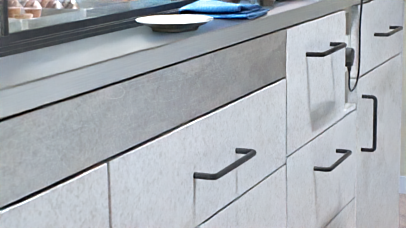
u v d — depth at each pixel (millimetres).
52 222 1024
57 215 1033
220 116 1439
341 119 2078
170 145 1284
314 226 1935
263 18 1583
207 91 1387
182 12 1578
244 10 1566
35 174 988
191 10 1565
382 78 2404
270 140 1654
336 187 2070
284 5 1790
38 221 999
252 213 1595
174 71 1280
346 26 2154
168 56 1260
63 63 1088
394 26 2430
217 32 1407
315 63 1868
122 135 1157
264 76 1605
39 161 993
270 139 1654
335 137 2037
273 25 1630
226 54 1444
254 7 1603
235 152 1504
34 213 991
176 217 1316
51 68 1052
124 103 1156
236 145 1507
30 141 976
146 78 1206
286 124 1732
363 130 2258
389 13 2428
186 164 1336
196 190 1374
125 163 1169
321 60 1904
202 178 1356
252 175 1583
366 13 2211
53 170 1019
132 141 1182
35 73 1018
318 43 1878
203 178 1355
